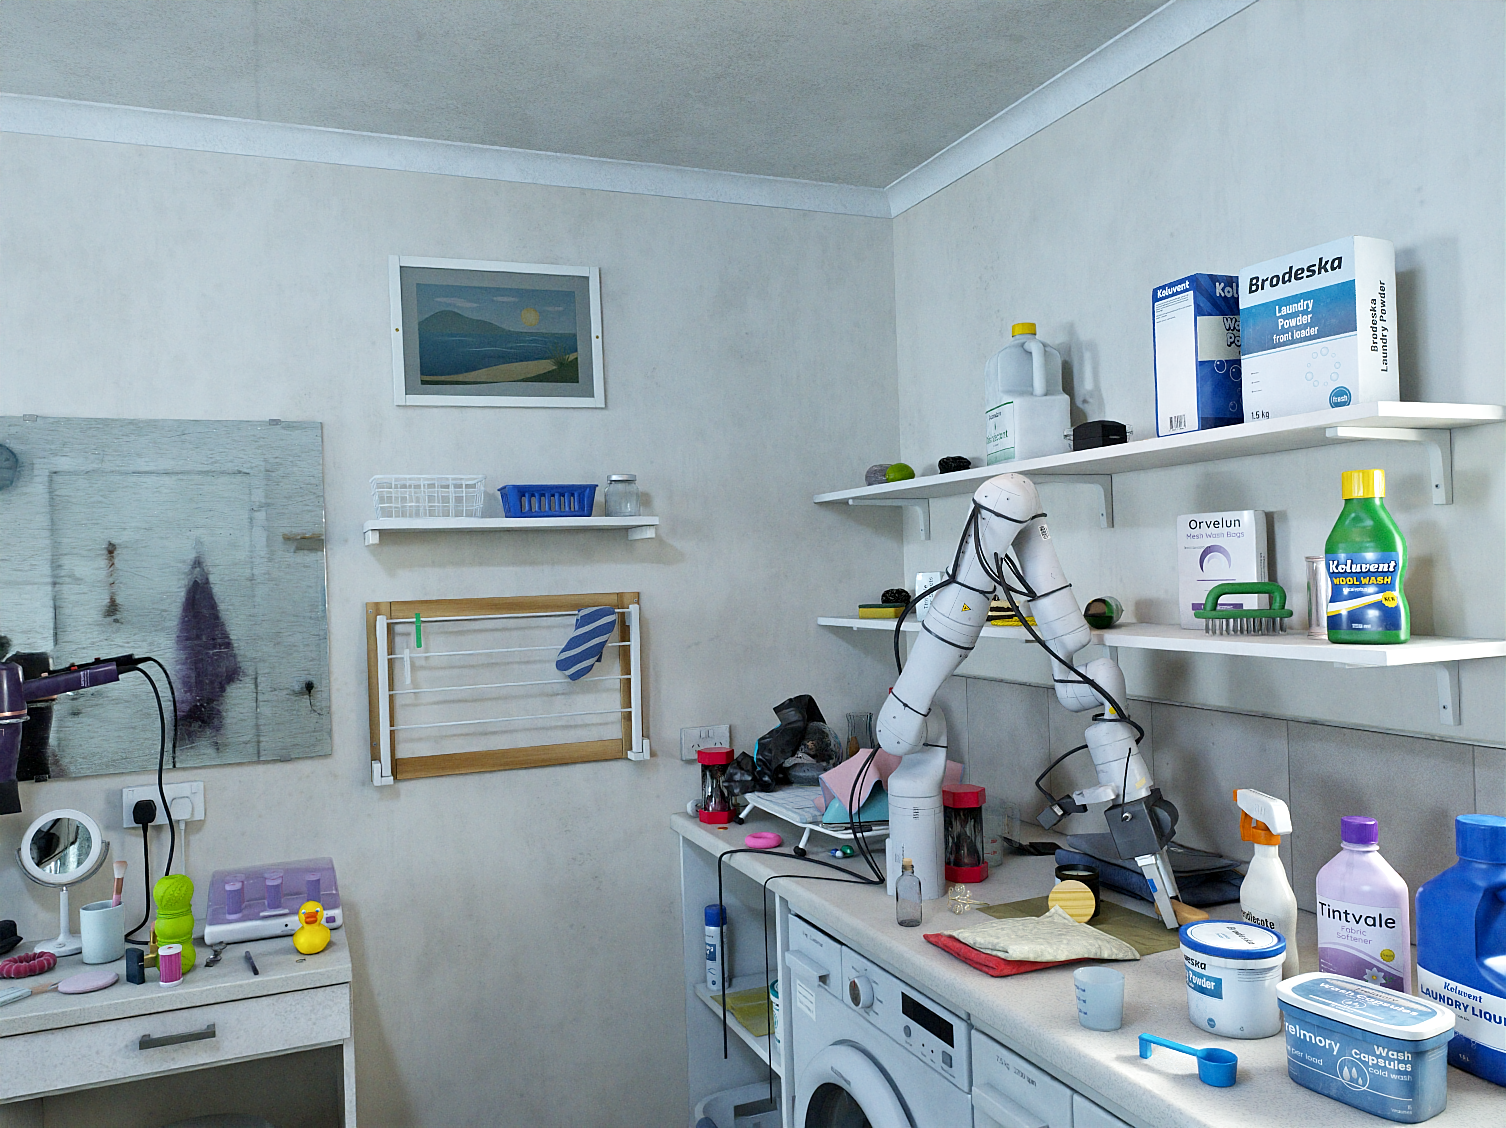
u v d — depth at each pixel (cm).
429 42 198.6
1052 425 214.3
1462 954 121.3
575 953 256.9
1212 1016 133.3
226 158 232.0
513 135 241.6
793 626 278.5
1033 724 240.8
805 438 280.4
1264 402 161.6
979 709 259.3
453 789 247.3
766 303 276.9
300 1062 234.9
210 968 197.9
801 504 279.7
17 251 217.9
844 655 283.6
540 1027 253.7
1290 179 177.4
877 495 259.9
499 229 252.7
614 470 261.9
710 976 261.5
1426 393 157.6
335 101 221.6
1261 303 161.6
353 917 239.2
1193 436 164.0
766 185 274.2
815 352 281.8
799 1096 199.1
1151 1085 121.0
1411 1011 115.0
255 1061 231.7
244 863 231.4
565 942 256.1
